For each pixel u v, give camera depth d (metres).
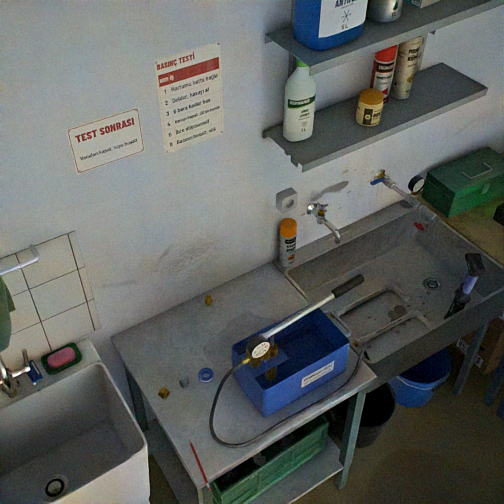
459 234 2.629
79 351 2.126
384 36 1.799
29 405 2.057
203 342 2.236
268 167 2.192
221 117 1.937
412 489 2.696
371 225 2.671
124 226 1.986
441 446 2.833
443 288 2.670
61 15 1.495
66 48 1.546
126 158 1.834
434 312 2.577
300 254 2.549
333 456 2.579
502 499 2.674
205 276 2.360
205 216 2.163
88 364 2.114
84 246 1.946
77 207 1.843
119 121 1.745
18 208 1.738
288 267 2.498
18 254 1.826
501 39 2.494
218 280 2.419
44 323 2.045
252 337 2.065
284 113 1.957
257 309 2.343
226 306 2.354
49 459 2.214
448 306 2.600
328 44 1.736
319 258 2.557
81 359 2.116
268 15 1.814
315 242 2.599
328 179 2.421
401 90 2.144
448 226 2.664
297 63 1.847
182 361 2.179
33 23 1.471
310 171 2.332
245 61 1.864
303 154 1.952
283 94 2.026
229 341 2.239
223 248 2.320
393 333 2.501
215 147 1.999
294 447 2.400
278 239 2.474
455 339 2.470
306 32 1.729
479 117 2.742
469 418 2.931
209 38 1.749
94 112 1.688
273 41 1.878
